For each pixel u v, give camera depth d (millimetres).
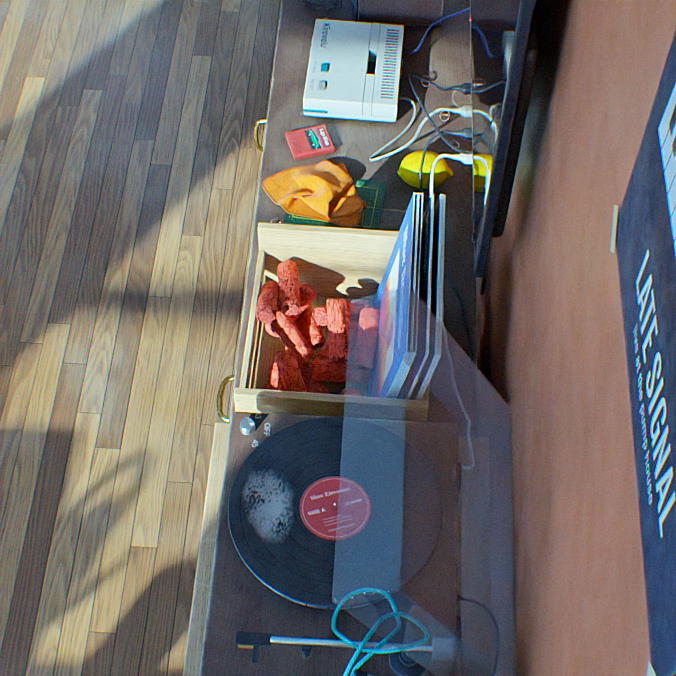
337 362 2085
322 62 2512
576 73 1416
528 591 1572
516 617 1666
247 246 3045
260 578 1651
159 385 2810
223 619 1642
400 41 2552
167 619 2489
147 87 3363
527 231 1786
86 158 3210
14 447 2713
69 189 3148
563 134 1493
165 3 3566
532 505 1585
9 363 2840
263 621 1641
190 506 2636
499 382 2037
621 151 1140
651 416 962
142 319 2915
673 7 958
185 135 3260
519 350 1805
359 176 2408
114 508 2631
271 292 2064
